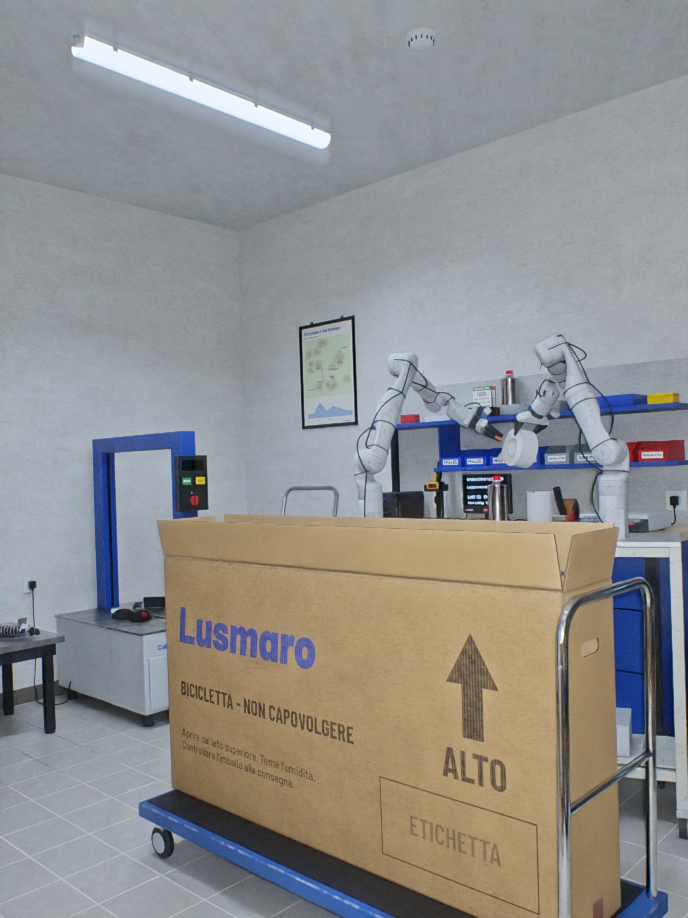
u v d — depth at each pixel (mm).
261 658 2235
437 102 3518
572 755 1615
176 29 2859
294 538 2110
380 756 1936
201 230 5107
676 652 2431
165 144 3872
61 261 4391
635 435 3458
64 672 4171
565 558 1853
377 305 4503
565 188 3703
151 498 4772
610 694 1751
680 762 2427
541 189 3789
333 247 4731
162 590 4808
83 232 4494
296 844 2132
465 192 4085
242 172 4278
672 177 3363
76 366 4440
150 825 2653
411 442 4306
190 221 5045
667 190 3379
